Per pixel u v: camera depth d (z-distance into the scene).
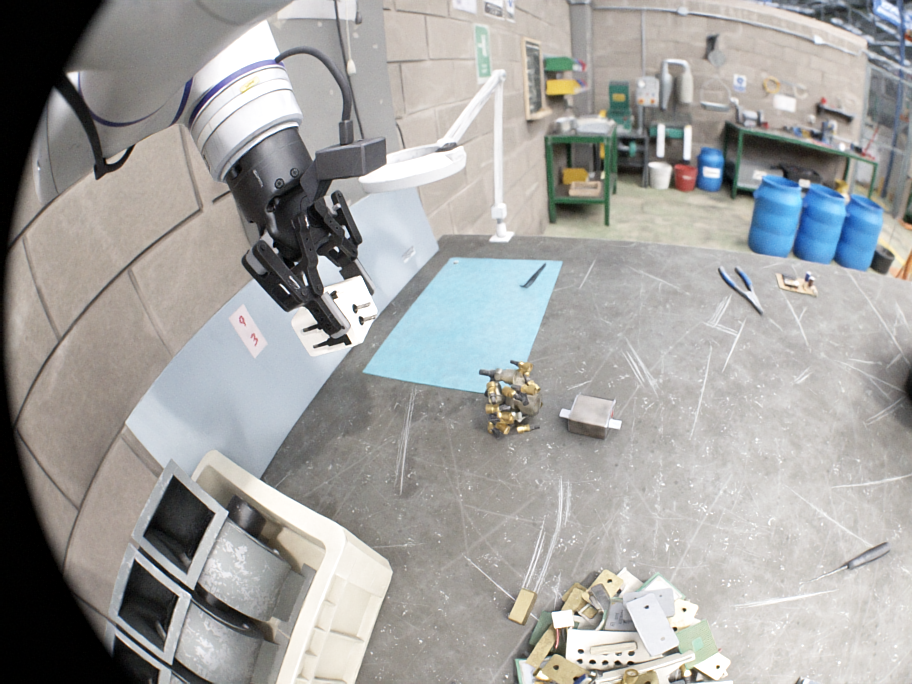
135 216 0.262
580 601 0.283
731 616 0.260
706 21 3.086
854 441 0.403
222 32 0.056
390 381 0.552
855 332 0.592
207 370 0.323
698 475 0.406
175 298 0.384
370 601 0.267
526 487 0.409
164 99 0.072
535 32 2.141
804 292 0.705
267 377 0.428
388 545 0.338
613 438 0.461
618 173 4.552
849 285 0.732
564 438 0.464
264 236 0.198
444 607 0.286
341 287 0.288
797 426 0.443
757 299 0.677
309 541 0.307
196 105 0.127
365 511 0.370
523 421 0.489
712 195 3.871
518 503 0.391
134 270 0.280
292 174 0.204
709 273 0.777
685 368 0.553
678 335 0.616
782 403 0.479
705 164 3.795
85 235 0.152
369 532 0.348
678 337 0.612
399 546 0.339
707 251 0.861
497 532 0.361
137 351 0.295
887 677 0.120
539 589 0.308
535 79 2.270
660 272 0.784
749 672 0.202
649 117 4.052
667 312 0.669
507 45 1.725
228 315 0.365
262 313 0.427
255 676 0.129
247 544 0.197
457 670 0.228
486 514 0.379
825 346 0.568
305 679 0.133
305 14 0.350
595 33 3.487
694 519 0.360
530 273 0.794
